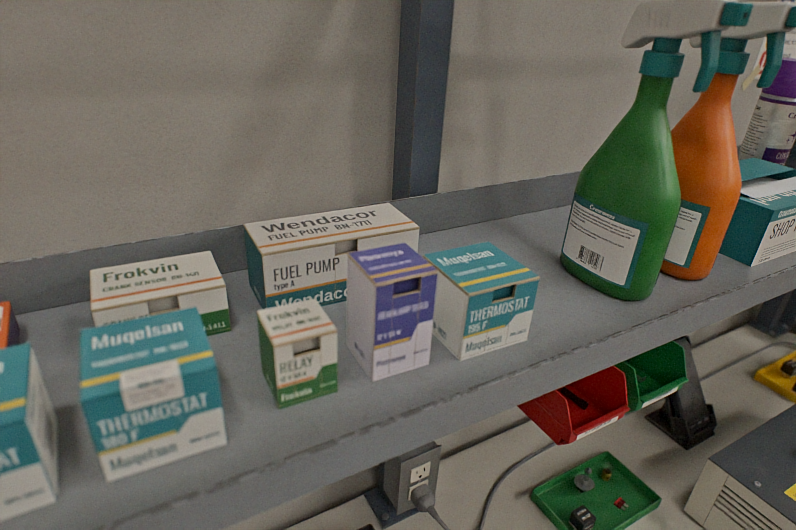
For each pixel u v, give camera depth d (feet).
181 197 1.765
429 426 1.253
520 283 1.359
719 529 2.728
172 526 0.982
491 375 1.339
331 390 1.244
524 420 3.584
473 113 2.221
